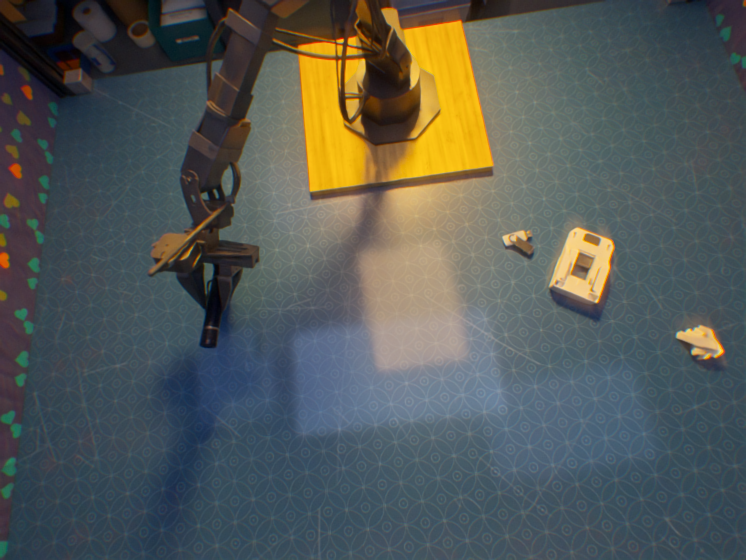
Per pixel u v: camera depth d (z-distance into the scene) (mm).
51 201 836
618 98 807
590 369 674
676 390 656
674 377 662
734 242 714
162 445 690
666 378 662
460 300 721
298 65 885
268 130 845
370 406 683
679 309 690
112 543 654
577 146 785
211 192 587
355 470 658
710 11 844
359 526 636
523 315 706
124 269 783
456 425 665
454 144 786
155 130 865
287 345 721
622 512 616
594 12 867
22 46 779
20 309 744
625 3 868
